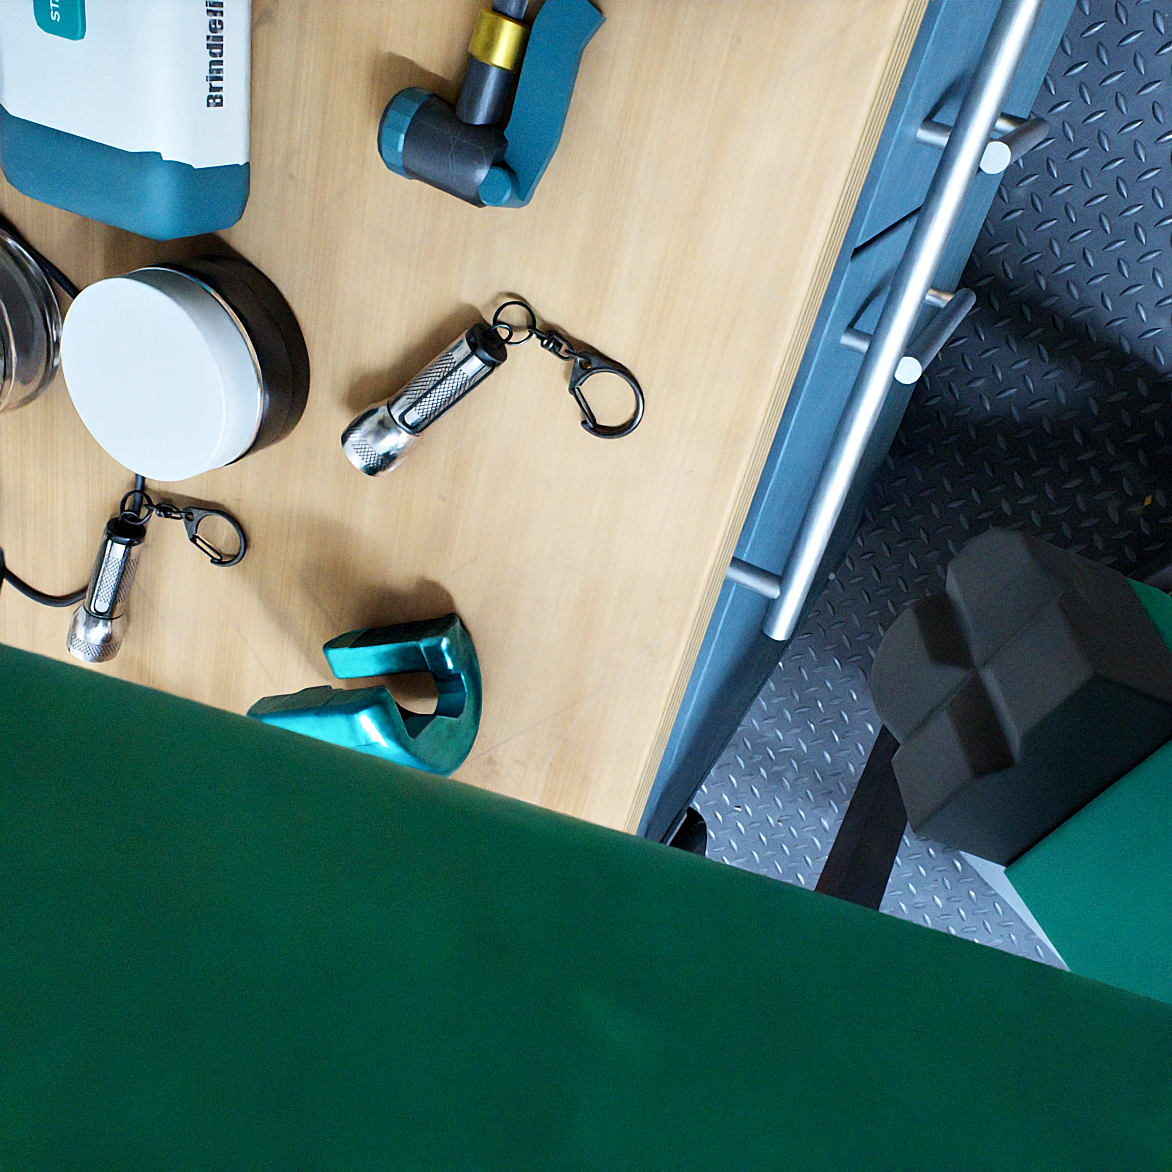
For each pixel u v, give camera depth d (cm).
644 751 39.1
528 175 31.7
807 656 130.8
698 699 60.1
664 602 36.5
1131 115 99.0
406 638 39.5
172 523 44.2
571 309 34.0
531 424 36.0
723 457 33.8
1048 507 113.7
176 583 45.3
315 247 36.8
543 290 34.1
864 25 28.1
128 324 35.6
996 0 53.7
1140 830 7.7
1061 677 7.4
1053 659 7.5
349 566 41.3
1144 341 104.9
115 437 37.7
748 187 30.6
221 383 35.0
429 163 31.8
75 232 40.6
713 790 143.4
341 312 37.3
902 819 98.7
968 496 116.5
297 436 40.0
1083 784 7.8
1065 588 7.8
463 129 31.4
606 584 37.1
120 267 40.4
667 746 56.9
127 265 40.2
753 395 32.7
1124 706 7.4
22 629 50.3
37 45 32.9
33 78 33.4
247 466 41.5
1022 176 103.9
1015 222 105.5
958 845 8.3
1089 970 8.0
